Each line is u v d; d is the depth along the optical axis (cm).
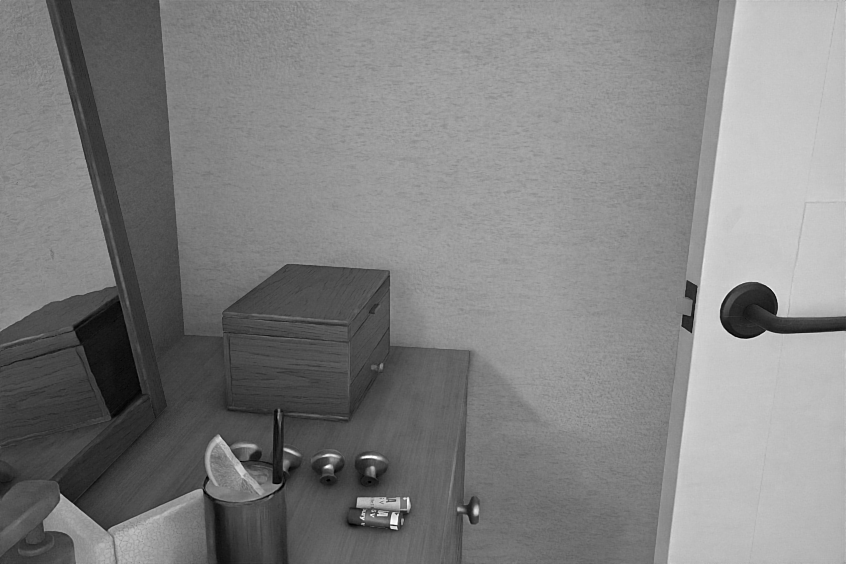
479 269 117.8
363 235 118.3
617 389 120.6
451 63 109.9
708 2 104.2
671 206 112.1
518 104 110.5
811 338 92.1
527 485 126.9
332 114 113.7
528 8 106.8
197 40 112.9
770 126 82.9
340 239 118.8
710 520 96.1
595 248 114.9
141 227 109.4
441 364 108.5
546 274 116.8
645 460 123.4
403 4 108.5
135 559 56.0
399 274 119.4
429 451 84.8
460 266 117.9
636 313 117.0
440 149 113.4
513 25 107.6
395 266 119.1
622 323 117.6
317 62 111.9
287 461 79.1
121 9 101.4
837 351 93.1
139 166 108.1
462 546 131.4
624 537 127.6
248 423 90.5
